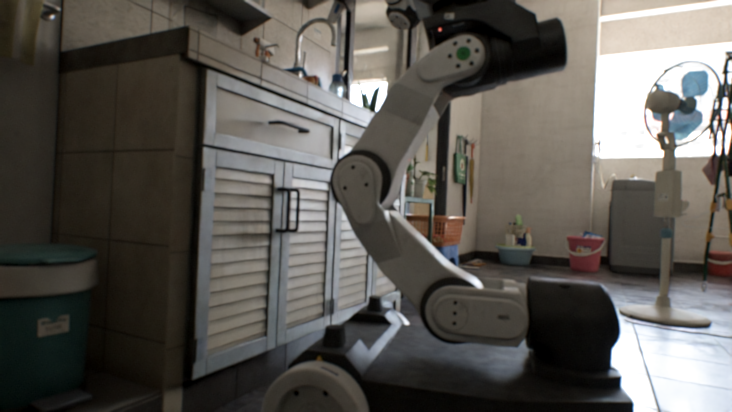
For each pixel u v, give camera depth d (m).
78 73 1.104
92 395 0.899
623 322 2.209
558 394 0.830
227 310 1.072
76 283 0.829
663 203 2.357
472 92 1.048
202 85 0.989
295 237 1.301
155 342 0.953
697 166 4.674
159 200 0.960
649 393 1.308
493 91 5.006
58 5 1.140
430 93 0.982
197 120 0.991
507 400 0.794
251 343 1.142
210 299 1.024
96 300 1.048
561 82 4.691
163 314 0.944
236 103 1.076
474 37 0.956
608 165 5.044
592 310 0.904
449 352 1.051
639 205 4.201
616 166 5.008
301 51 2.038
